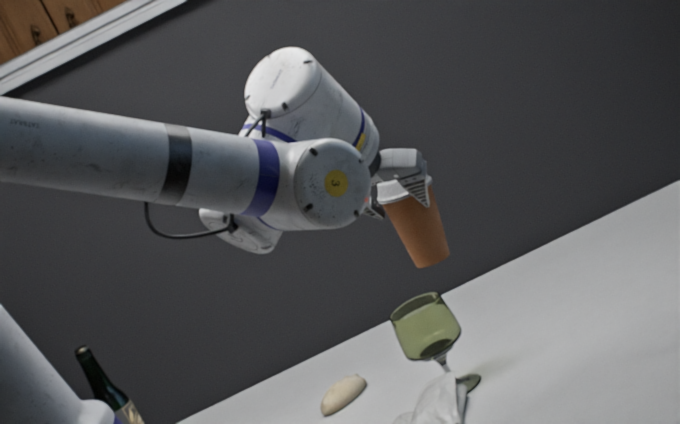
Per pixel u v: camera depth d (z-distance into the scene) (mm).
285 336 3212
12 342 2077
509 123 3127
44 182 1990
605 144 3136
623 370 2508
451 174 3147
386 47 3095
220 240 3172
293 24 3085
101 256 3177
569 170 3146
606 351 2600
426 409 2649
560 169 3146
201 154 2051
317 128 2261
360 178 2116
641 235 2982
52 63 3058
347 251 3177
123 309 3199
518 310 2934
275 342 3215
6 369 2064
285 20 3084
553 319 2820
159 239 3171
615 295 2788
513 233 3171
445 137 3132
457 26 3088
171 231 3167
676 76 3109
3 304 3196
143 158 2016
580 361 2612
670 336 2539
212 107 3118
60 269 3182
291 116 2244
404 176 2399
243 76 3106
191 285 3190
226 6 3078
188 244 3173
